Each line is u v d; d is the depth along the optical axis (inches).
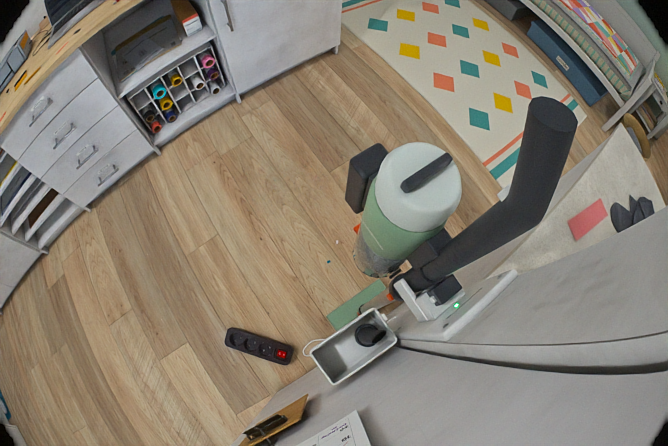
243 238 56.04
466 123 62.89
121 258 54.49
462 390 8.58
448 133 62.39
